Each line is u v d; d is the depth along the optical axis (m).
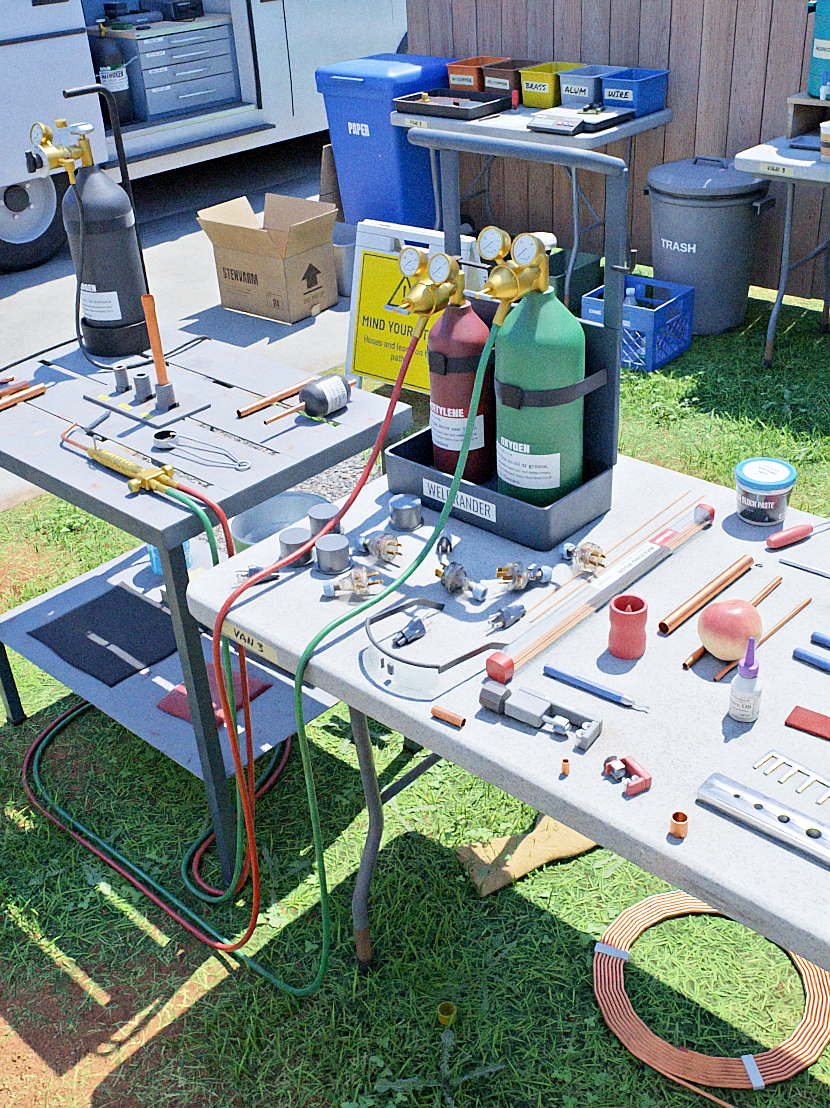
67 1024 1.957
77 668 2.372
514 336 1.668
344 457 2.009
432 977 1.999
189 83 6.139
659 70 4.535
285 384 2.215
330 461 1.985
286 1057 1.881
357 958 1.997
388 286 3.871
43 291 5.396
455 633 1.586
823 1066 1.816
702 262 4.327
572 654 1.532
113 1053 1.904
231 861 2.151
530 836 2.244
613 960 1.999
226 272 4.931
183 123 6.029
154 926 2.128
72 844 2.318
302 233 4.676
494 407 1.942
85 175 2.249
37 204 5.615
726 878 1.190
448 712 1.422
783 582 1.653
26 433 2.082
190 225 6.256
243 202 5.062
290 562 1.719
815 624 1.562
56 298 5.297
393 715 1.467
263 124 6.399
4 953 2.093
